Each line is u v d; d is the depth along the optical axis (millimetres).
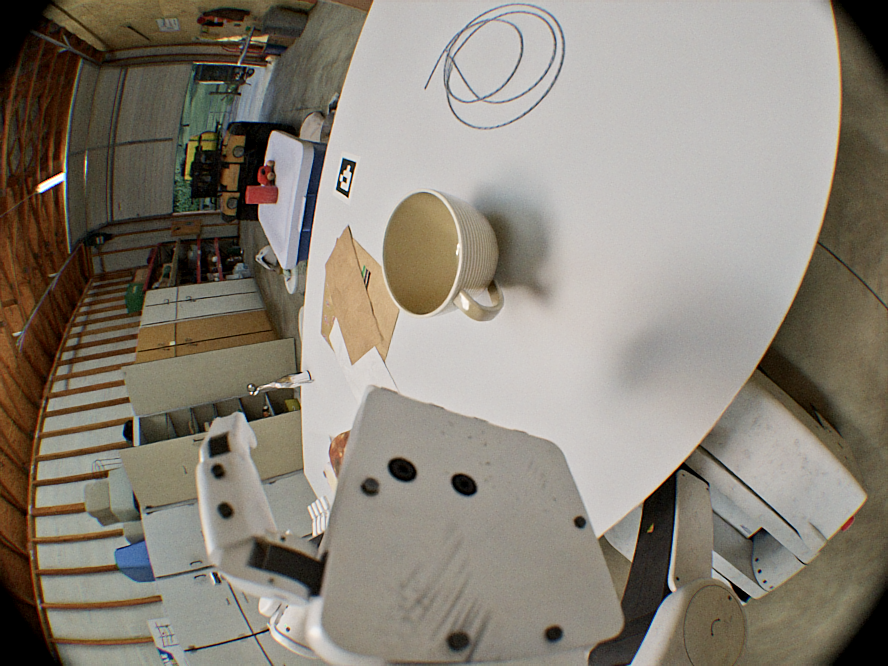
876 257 225
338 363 621
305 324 752
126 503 1515
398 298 299
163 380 2407
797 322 475
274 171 1051
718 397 166
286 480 2484
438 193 234
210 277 5459
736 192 137
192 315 3767
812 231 98
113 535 1500
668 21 122
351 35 1886
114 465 2137
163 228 5396
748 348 148
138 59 2618
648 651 145
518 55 234
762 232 129
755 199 127
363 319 502
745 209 135
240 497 61
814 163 82
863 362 290
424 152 354
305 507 2331
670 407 196
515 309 294
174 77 3517
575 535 79
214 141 3078
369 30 413
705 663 103
